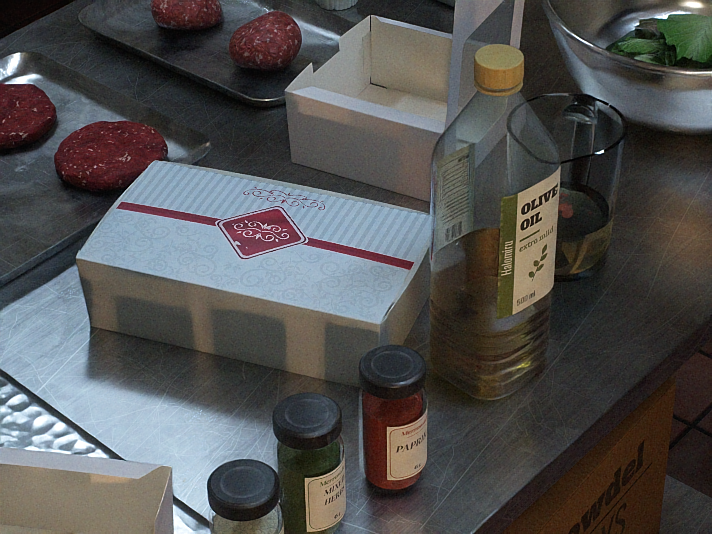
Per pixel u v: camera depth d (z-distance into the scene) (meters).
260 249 1.425
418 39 1.701
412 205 1.596
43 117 1.684
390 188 1.611
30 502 1.275
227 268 1.408
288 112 1.620
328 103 1.591
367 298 1.378
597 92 1.630
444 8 1.871
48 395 1.403
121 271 1.417
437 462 1.338
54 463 1.234
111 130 1.664
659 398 2.058
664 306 1.478
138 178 1.513
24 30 1.847
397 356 1.272
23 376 1.422
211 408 1.388
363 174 1.618
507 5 1.873
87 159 1.625
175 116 1.716
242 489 1.169
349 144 1.606
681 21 1.699
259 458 1.344
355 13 1.865
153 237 1.442
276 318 1.389
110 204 1.598
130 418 1.381
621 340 1.445
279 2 1.860
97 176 1.609
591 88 1.635
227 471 1.183
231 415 1.382
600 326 1.459
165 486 1.243
